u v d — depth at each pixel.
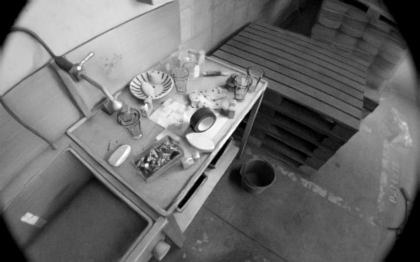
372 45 1.849
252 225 1.455
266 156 1.827
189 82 1.095
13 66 0.554
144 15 0.920
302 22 3.743
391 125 2.123
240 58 1.536
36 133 0.688
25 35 0.541
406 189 1.613
